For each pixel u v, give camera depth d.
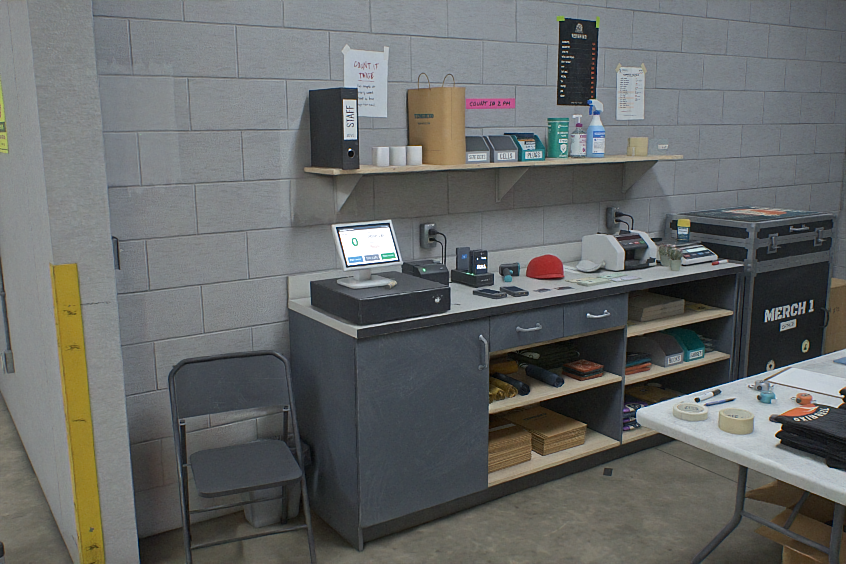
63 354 2.675
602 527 3.297
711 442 2.306
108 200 2.681
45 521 3.388
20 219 3.212
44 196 2.612
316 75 3.340
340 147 3.145
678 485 3.673
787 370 2.930
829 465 2.121
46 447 3.362
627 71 4.325
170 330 3.171
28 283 3.233
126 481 2.866
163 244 3.102
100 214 2.673
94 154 2.632
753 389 2.738
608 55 4.235
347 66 3.411
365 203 3.567
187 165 3.104
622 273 3.951
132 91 2.950
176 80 3.030
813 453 2.192
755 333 4.333
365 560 3.063
